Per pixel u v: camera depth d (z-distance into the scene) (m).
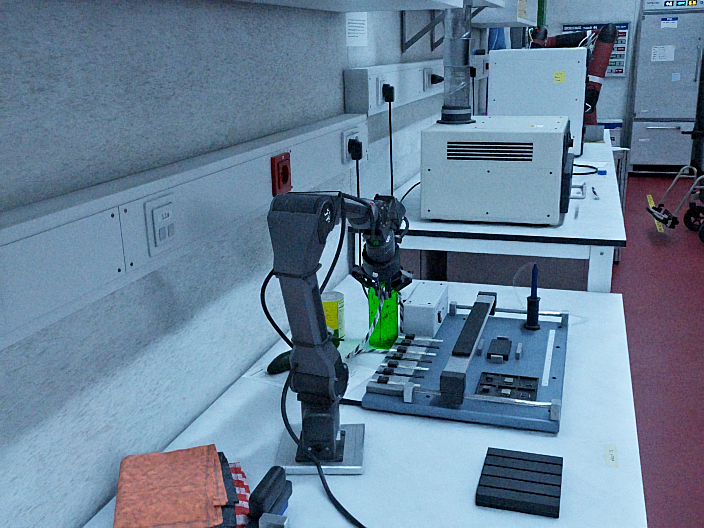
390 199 1.405
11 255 0.810
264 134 1.601
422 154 2.155
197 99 1.318
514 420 1.305
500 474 1.143
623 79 8.257
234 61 1.445
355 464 1.190
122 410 1.160
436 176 2.160
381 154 2.524
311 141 1.666
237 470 1.162
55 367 1.004
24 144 0.922
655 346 3.544
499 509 1.092
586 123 4.638
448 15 2.214
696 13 7.290
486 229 2.116
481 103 4.620
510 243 2.067
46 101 0.954
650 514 2.293
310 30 1.820
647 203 6.641
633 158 7.836
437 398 1.377
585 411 1.375
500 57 3.345
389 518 1.077
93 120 1.046
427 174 2.166
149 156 1.185
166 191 1.101
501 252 2.082
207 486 1.057
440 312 1.677
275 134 1.618
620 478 1.162
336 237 2.118
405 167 2.873
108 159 1.085
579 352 1.636
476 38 4.381
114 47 1.081
